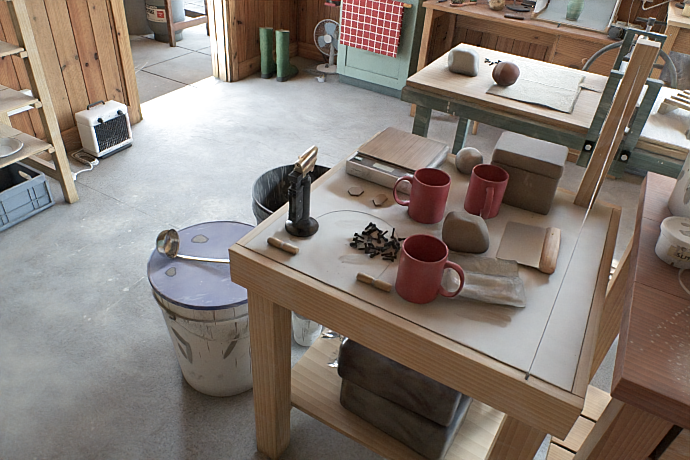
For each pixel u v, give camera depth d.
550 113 1.395
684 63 2.747
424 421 1.194
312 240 1.026
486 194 1.101
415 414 1.207
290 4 4.005
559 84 1.596
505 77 1.495
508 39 3.431
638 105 1.233
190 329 1.356
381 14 3.332
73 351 1.660
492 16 2.850
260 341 1.138
